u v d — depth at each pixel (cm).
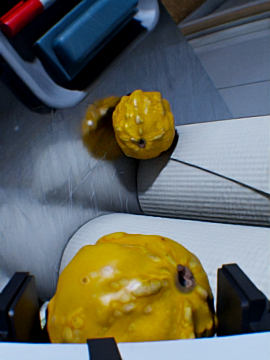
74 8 41.0
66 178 43.2
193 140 43.2
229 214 38.8
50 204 42.1
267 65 108.5
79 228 44.1
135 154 43.6
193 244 31.7
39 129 41.2
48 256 41.9
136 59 48.6
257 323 12.2
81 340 13.5
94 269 14.1
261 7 130.5
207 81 55.9
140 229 37.8
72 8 42.8
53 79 41.8
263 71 107.0
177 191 43.4
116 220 42.3
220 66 127.2
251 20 135.9
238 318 12.7
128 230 38.6
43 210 41.6
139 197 48.4
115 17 41.6
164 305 13.9
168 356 8.1
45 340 15.0
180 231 34.6
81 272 14.3
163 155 45.4
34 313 15.0
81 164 44.2
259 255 26.9
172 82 52.0
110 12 41.2
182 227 35.5
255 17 133.9
